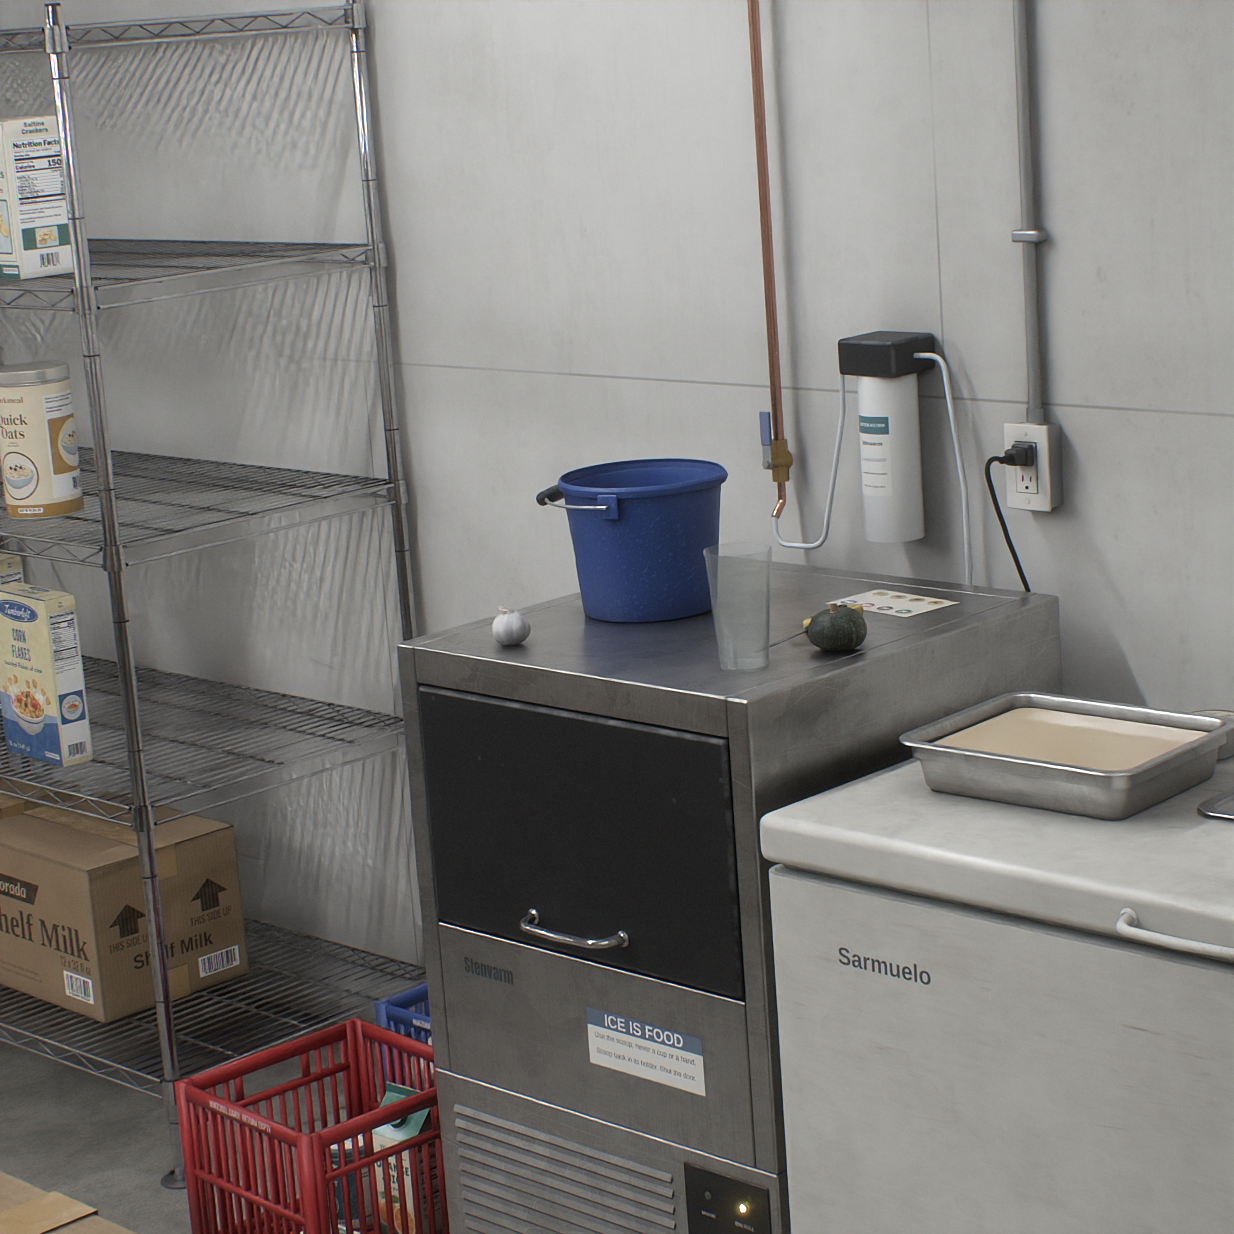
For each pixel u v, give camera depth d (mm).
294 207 4788
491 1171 3836
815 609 3766
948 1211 3208
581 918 3596
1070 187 3687
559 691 3544
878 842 3166
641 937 3525
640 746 3456
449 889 3769
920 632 3600
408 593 4727
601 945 3531
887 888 3197
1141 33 3565
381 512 4793
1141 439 3691
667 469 3902
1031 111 3705
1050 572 3838
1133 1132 2998
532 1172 3775
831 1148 3317
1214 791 3248
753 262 4095
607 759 3502
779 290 4072
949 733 3384
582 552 3776
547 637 3716
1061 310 3737
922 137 3838
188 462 5059
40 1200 1799
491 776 3662
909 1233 3257
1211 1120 2923
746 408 4163
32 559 5565
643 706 3444
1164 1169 2979
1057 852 3069
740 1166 3491
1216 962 2902
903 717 3535
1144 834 3110
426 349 4629
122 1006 4780
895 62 3843
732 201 4100
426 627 4773
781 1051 3346
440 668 3695
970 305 3839
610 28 4197
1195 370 3612
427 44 4479
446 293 4567
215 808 5306
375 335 4710
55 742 4653
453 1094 3860
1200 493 3644
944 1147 3192
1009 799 3247
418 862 3809
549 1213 3763
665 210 4195
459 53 4432
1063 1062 3045
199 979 4885
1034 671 3724
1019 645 3694
